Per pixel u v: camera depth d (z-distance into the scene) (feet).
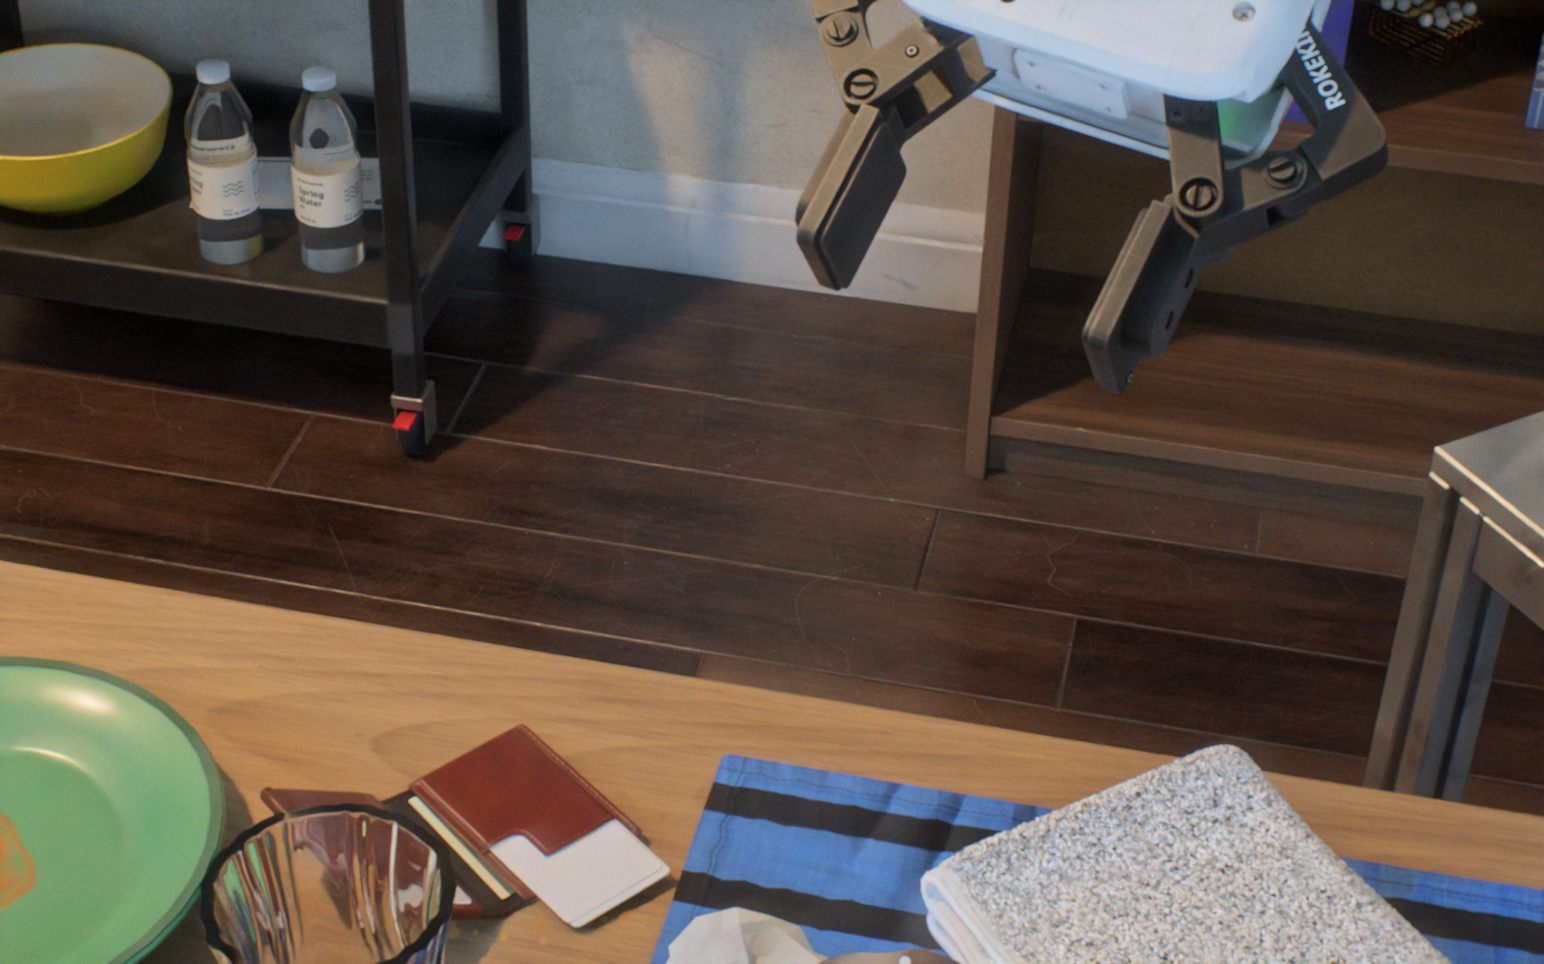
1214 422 7.922
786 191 8.789
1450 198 8.142
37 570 3.664
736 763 3.345
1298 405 7.999
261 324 7.945
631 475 8.071
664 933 3.099
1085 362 8.185
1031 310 8.429
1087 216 8.492
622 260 9.064
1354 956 2.934
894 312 8.839
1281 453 7.792
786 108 8.624
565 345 8.662
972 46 2.277
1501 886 3.169
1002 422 7.939
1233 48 2.068
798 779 3.321
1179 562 7.732
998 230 7.551
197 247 8.276
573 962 3.067
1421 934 3.103
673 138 8.793
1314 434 7.873
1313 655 7.386
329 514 7.899
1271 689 7.265
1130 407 7.984
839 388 8.466
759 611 7.535
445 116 8.781
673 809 3.279
